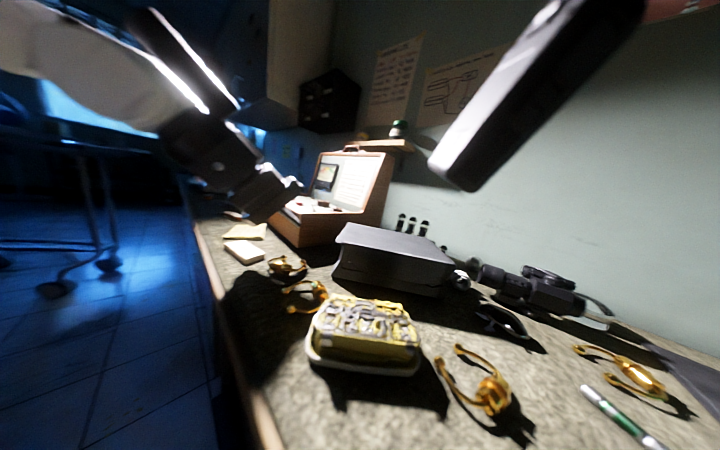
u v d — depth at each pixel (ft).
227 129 0.745
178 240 6.245
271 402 0.440
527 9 1.426
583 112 1.268
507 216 1.593
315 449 0.378
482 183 0.484
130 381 2.346
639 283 1.156
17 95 6.951
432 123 1.987
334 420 0.429
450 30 1.811
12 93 6.878
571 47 0.339
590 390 0.599
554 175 1.382
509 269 1.607
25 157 7.417
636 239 1.154
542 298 0.996
